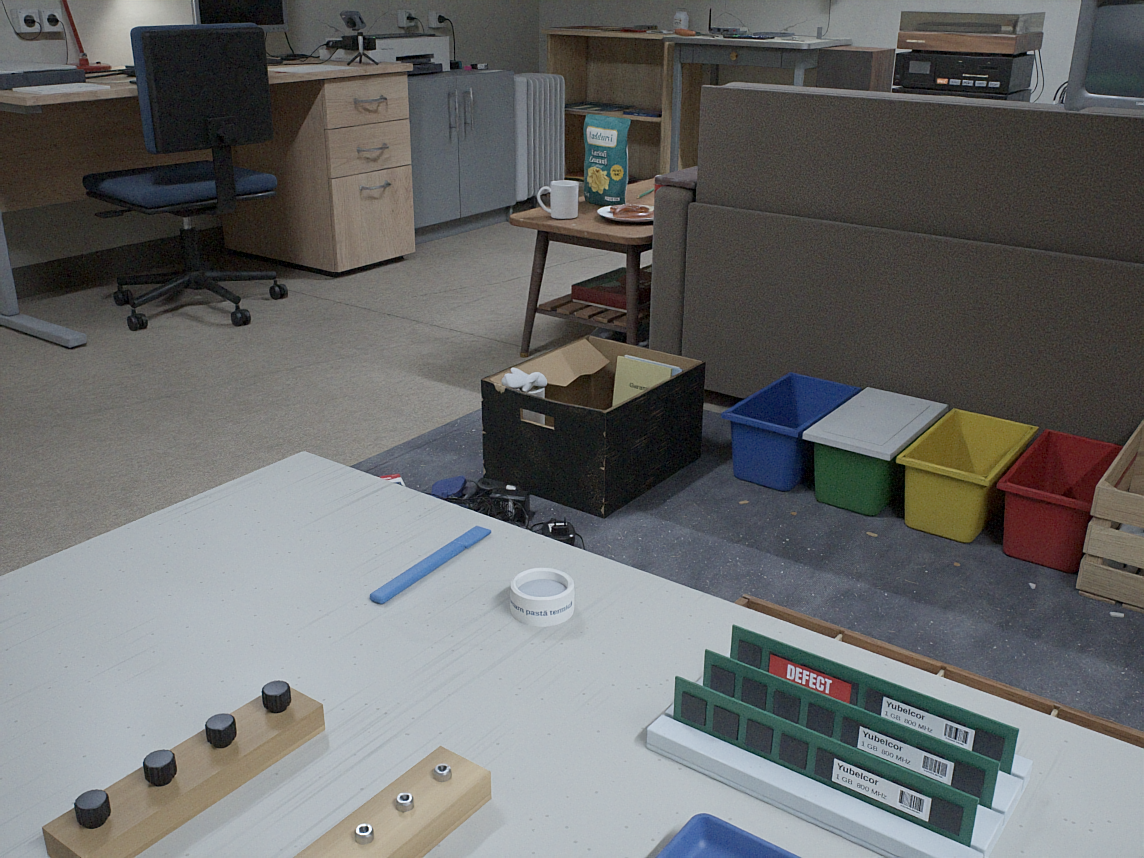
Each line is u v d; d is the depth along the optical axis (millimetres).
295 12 4536
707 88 2708
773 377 2807
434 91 4488
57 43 3783
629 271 3052
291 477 763
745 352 2833
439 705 528
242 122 3442
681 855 431
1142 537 1974
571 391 2716
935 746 457
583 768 487
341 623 594
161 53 3206
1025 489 2119
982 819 444
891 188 2514
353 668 556
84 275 4055
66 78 3320
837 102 2528
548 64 5419
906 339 2569
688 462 2600
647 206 3222
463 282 4120
